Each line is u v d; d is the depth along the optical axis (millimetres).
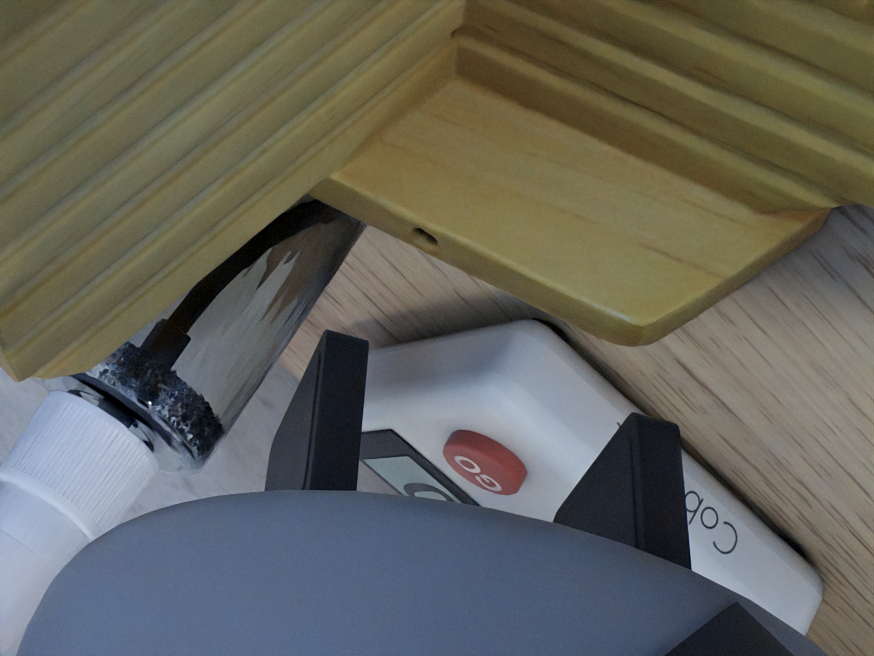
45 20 163
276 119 213
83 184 191
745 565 308
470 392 300
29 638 123
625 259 228
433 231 234
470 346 310
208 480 415
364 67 223
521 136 239
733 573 307
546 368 297
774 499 311
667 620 111
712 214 230
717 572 306
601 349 303
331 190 242
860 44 192
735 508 310
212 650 109
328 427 136
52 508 260
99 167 189
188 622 111
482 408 299
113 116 185
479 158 238
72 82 174
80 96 175
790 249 233
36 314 204
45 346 212
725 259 226
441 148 239
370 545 113
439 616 108
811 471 294
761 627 115
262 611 110
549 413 296
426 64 237
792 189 221
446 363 314
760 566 309
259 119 210
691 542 304
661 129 227
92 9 166
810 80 202
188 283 230
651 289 225
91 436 262
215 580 113
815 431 282
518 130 239
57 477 260
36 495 260
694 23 207
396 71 229
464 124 241
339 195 242
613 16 213
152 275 220
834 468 288
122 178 195
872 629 331
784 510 312
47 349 213
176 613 112
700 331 278
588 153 236
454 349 315
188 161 206
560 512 157
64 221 192
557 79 232
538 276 228
